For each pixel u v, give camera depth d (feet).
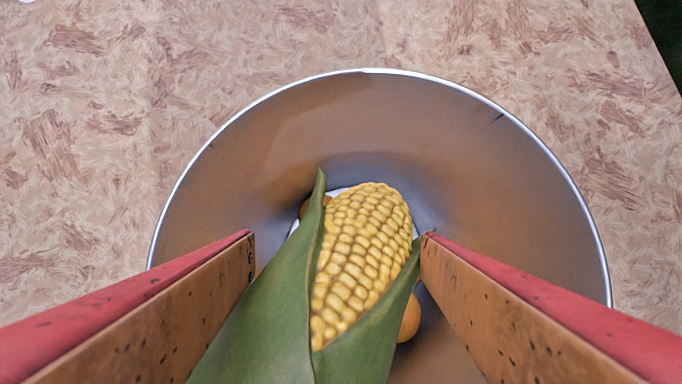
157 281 0.167
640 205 1.513
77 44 1.661
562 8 1.700
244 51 1.655
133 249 1.476
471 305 0.205
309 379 0.218
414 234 1.459
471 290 0.206
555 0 1.708
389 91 0.676
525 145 0.615
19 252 1.474
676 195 1.522
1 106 1.601
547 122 1.587
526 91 1.616
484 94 1.613
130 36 1.670
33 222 1.498
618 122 1.587
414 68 1.638
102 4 1.703
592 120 1.589
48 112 1.595
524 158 0.640
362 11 1.696
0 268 1.461
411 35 1.671
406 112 0.748
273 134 0.735
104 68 1.637
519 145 0.628
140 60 1.645
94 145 1.565
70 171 1.542
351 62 1.644
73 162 1.550
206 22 1.684
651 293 1.443
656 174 1.540
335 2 1.706
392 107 0.739
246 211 0.910
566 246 0.623
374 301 0.277
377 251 0.303
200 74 1.632
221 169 0.674
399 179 1.217
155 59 1.646
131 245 1.480
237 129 0.622
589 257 0.573
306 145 0.893
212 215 0.728
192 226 0.658
